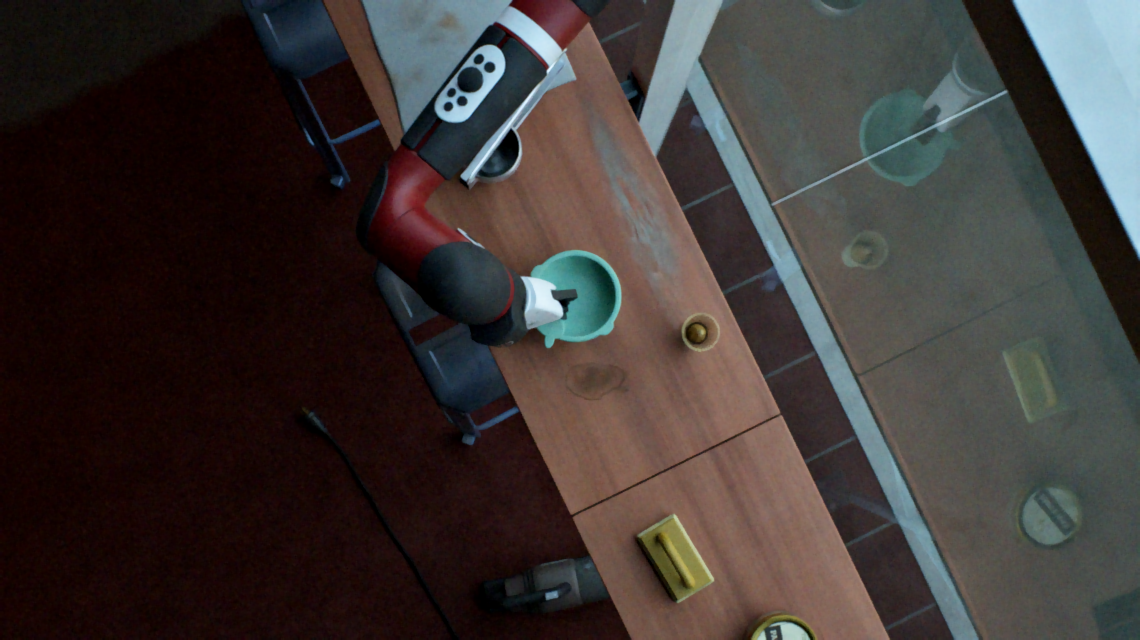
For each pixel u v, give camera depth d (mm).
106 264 2976
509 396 2973
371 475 2966
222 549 2958
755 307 2842
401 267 1564
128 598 2954
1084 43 653
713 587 1897
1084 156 656
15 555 2955
